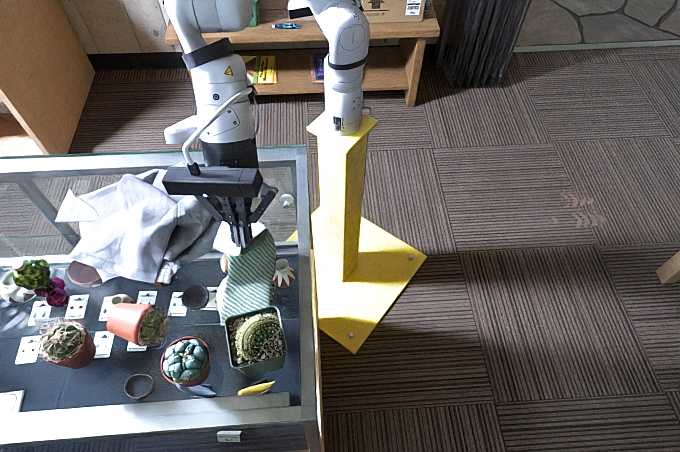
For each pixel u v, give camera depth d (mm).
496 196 2123
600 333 1763
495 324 1776
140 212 842
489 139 2324
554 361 1700
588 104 2476
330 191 1429
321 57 2440
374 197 2111
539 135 2344
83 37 2419
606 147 2303
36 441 663
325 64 1074
